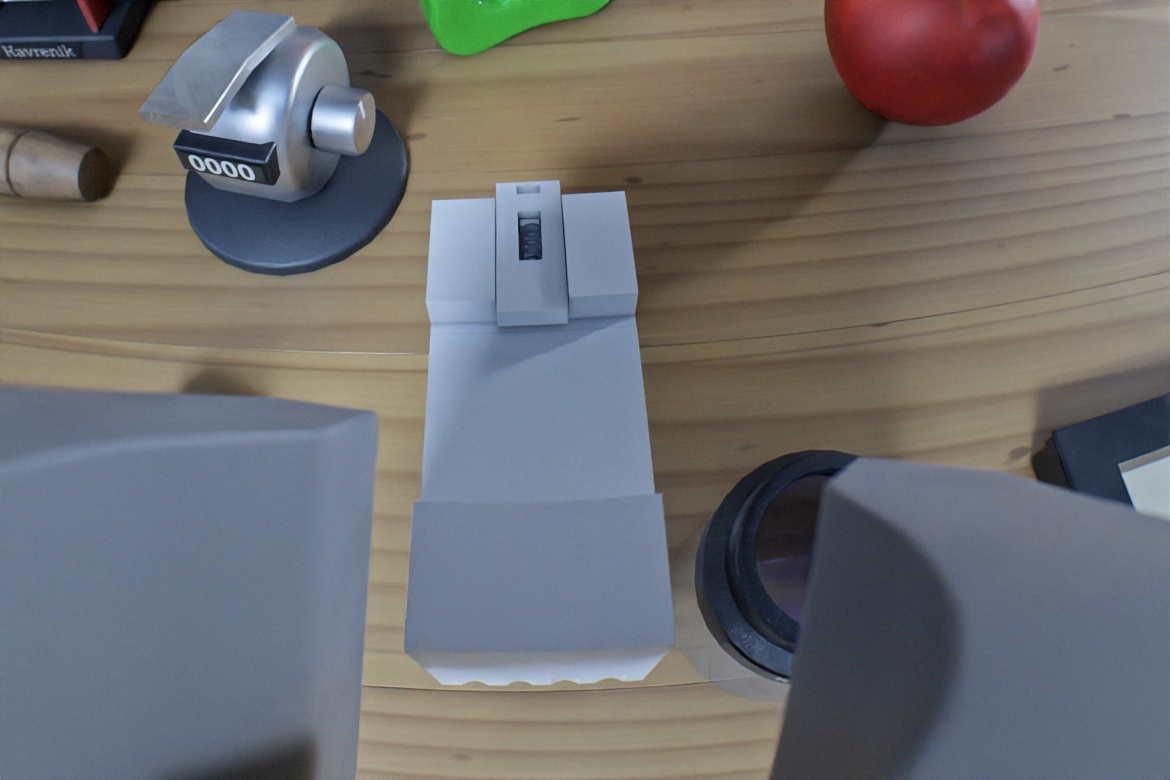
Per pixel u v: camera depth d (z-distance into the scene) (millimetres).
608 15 281
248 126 196
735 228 211
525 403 125
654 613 90
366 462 77
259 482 53
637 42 270
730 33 268
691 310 194
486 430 122
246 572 50
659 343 188
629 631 88
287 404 76
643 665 100
